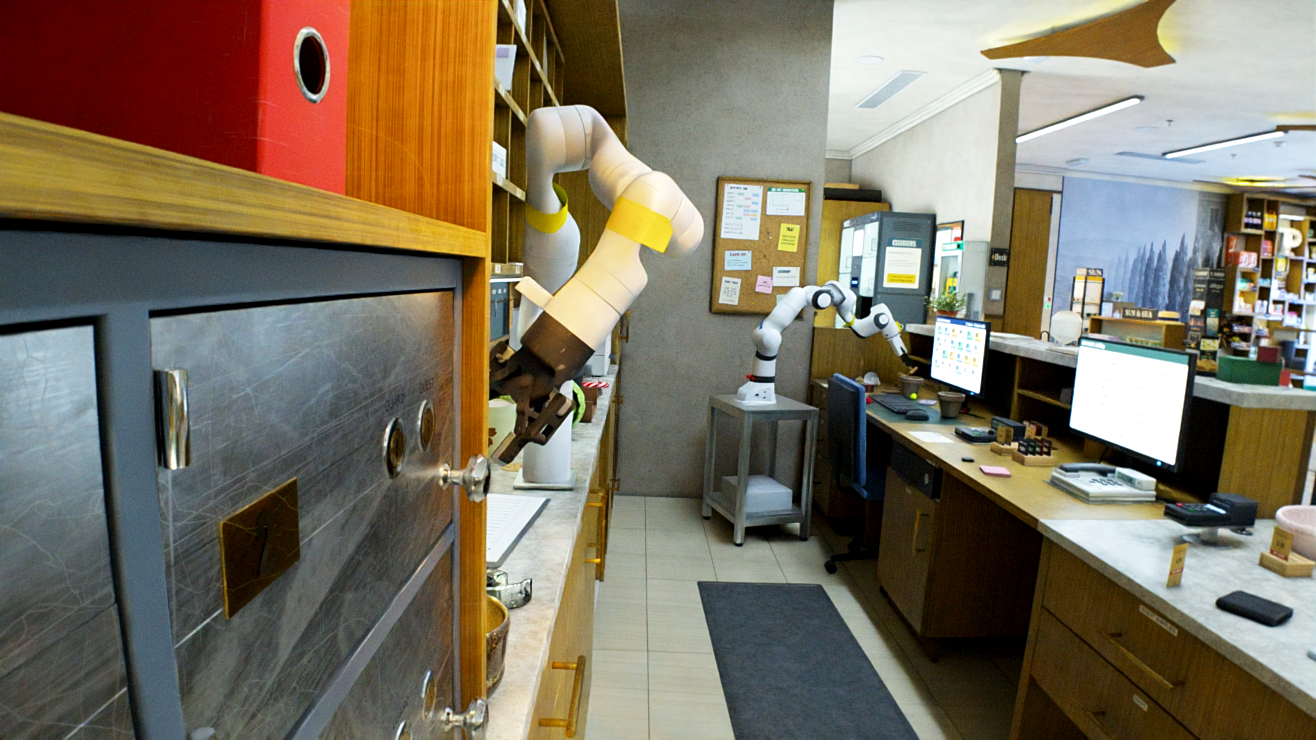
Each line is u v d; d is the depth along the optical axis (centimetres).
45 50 27.8
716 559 340.3
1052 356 266.0
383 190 52.3
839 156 877.6
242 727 23.9
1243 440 174.0
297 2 29.5
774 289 414.8
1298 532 144.3
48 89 28.0
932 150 629.7
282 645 27.1
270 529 25.8
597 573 283.0
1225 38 388.7
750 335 419.6
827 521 400.4
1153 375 197.2
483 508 56.0
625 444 427.4
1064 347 293.9
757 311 415.6
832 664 248.4
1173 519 158.8
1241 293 898.2
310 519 29.5
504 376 81.6
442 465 50.1
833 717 216.9
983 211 529.4
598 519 280.0
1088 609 155.1
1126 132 657.3
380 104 51.5
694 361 421.2
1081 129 665.1
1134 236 897.0
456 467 53.5
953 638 270.3
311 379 29.2
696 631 269.9
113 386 17.1
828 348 417.2
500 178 131.9
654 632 267.7
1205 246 899.8
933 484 246.8
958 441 263.6
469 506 55.6
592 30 204.6
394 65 51.1
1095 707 148.8
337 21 33.3
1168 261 901.9
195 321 20.9
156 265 18.6
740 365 421.9
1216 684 114.8
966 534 245.1
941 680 240.0
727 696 227.2
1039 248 519.6
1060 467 207.9
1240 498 157.5
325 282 29.7
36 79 28.0
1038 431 278.6
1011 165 510.8
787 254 412.2
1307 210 892.1
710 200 408.9
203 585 21.7
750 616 282.6
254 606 24.9
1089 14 384.3
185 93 27.8
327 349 30.6
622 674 238.0
